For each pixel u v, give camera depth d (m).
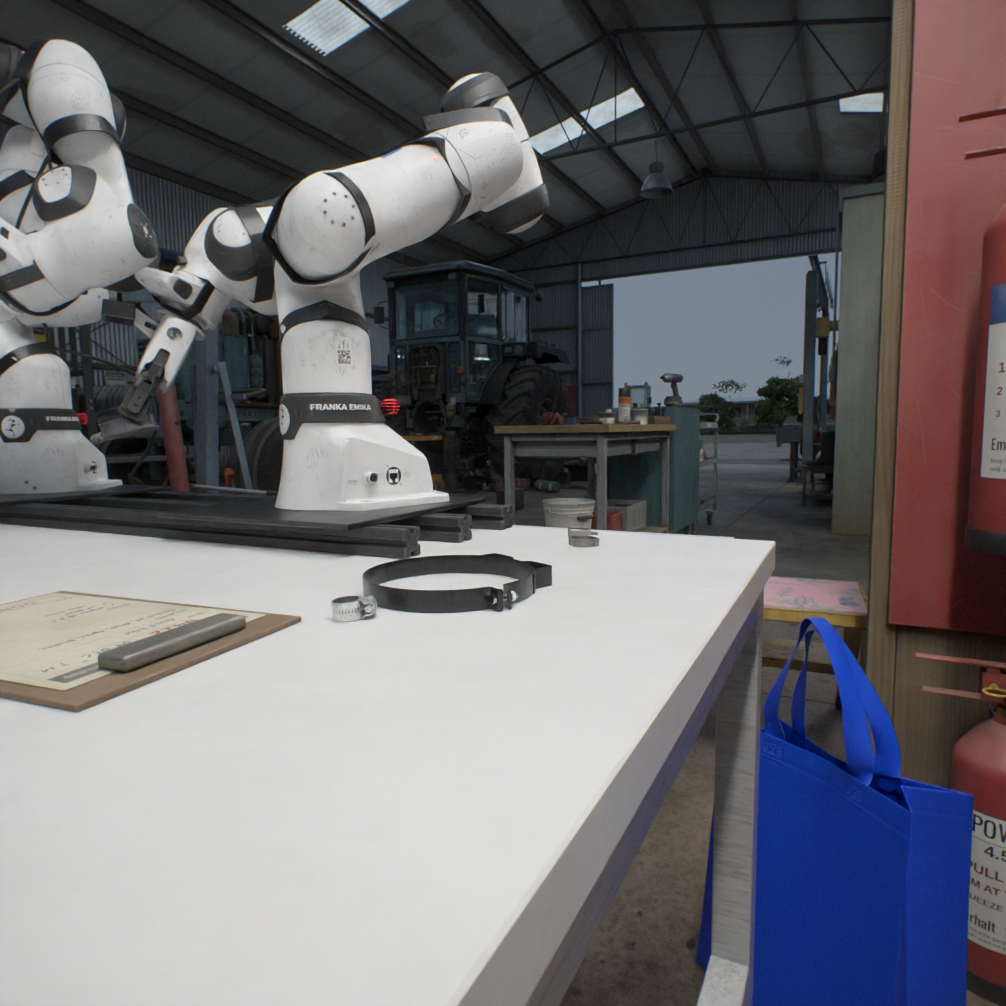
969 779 0.998
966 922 0.822
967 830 0.810
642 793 0.294
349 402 0.831
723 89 11.238
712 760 1.732
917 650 1.167
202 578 0.618
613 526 3.716
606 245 16.534
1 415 1.115
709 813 1.493
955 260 1.072
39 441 1.131
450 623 0.462
